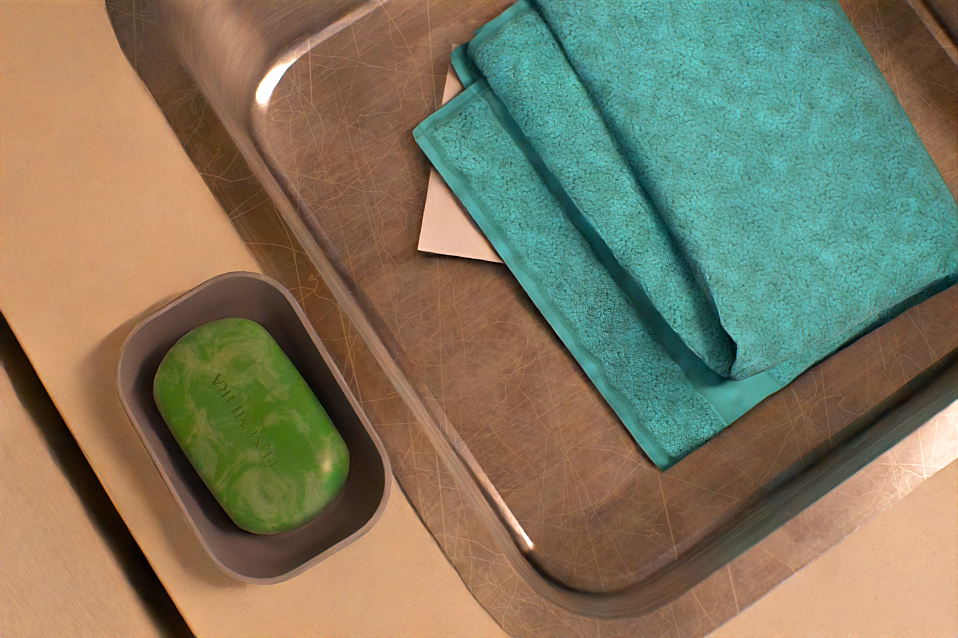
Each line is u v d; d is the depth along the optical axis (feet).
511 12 2.515
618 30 2.466
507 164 2.510
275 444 1.824
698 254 2.377
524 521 2.453
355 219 2.563
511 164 2.509
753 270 2.385
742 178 2.421
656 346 2.449
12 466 1.746
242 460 1.825
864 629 1.880
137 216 2.010
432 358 2.511
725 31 2.472
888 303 2.420
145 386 1.921
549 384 2.499
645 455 2.472
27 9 2.078
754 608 1.889
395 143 2.590
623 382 2.466
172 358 1.858
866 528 1.907
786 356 2.369
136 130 2.036
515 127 2.508
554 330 2.488
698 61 2.460
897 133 2.448
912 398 2.413
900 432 2.019
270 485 1.817
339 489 1.854
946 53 2.611
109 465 1.940
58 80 2.054
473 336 2.518
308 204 2.570
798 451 2.469
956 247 2.429
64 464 2.051
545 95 2.473
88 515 1.996
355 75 2.618
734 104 2.446
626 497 2.458
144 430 1.872
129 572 2.022
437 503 1.917
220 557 1.840
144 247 2.001
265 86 2.612
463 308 2.528
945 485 1.917
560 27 2.470
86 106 2.045
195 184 2.018
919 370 2.493
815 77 2.458
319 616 1.896
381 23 2.638
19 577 1.480
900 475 1.914
